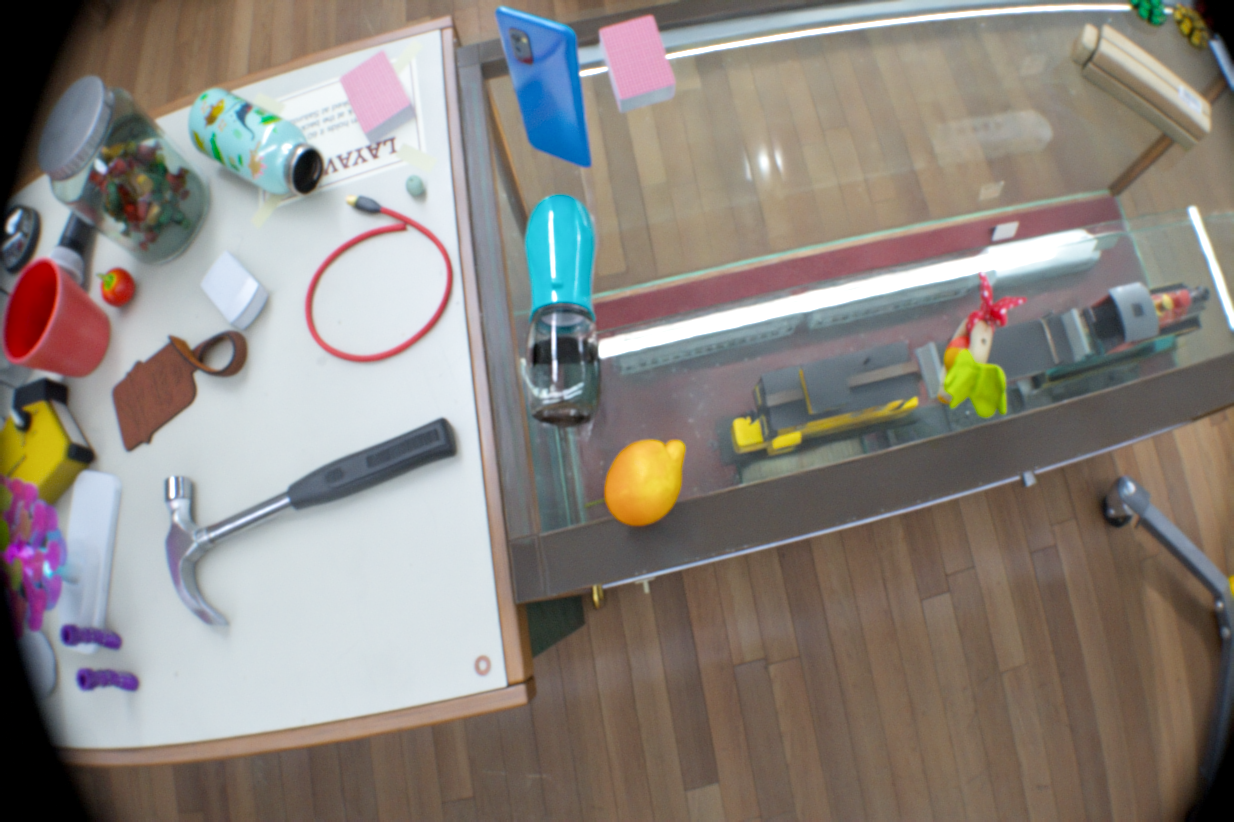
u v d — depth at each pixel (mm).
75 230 601
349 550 548
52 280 551
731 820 1302
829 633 1396
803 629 1399
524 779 1327
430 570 543
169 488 536
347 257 619
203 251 625
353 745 1343
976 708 1348
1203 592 1392
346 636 530
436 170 642
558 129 562
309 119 662
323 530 552
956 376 479
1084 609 1394
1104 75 613
